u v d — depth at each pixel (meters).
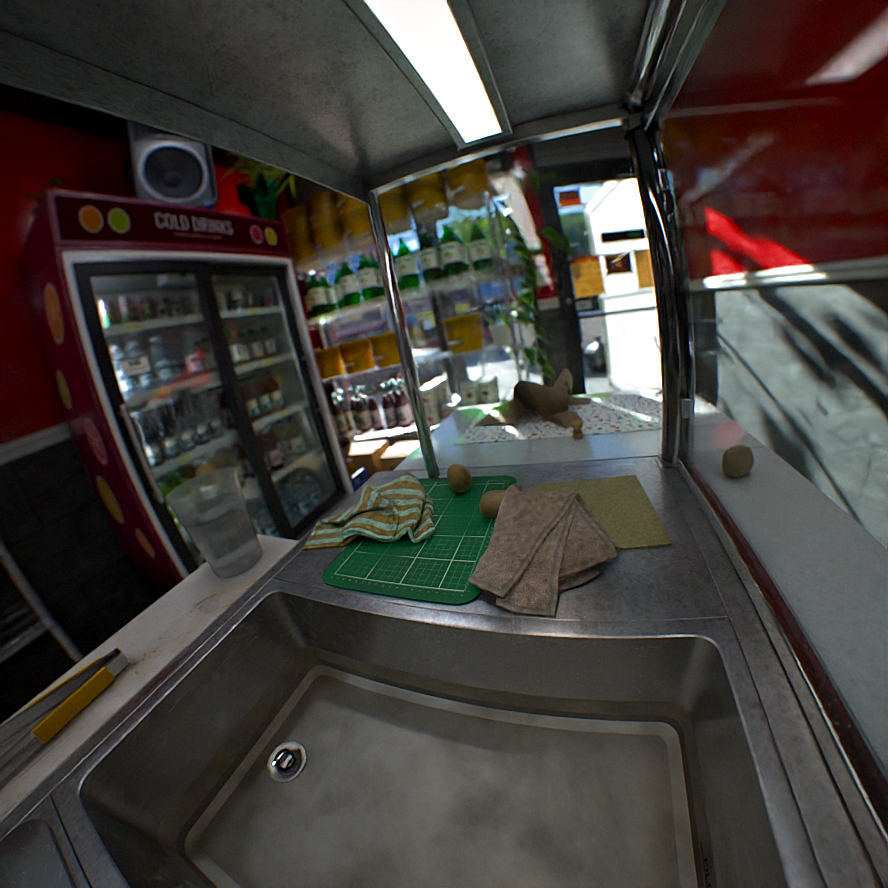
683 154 1.480
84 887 0.084
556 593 0.299
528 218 1.982
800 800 0.090
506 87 0.298
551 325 2.198
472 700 0.348
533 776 0.254
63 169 0.885
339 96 0.269
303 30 0.173
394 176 0.471
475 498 0.537
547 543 0.350
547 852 0.183
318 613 0.385
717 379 1.806
